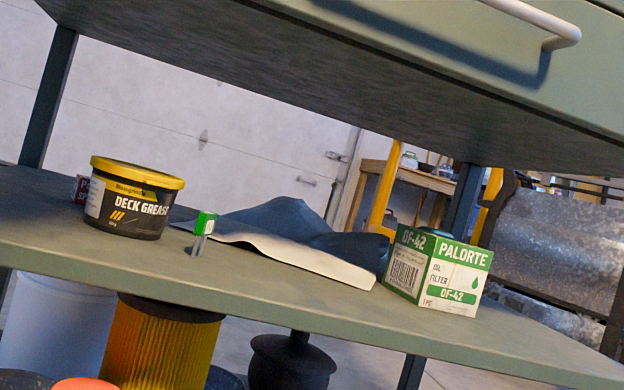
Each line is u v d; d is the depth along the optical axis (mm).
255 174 4278
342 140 4438
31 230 416
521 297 2231
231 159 4221
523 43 451
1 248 368
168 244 520
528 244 2254
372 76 524
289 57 549
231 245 625
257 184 4289
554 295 2143
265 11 418
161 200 506
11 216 443
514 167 871
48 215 490
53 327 646
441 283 595
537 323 729
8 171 687
